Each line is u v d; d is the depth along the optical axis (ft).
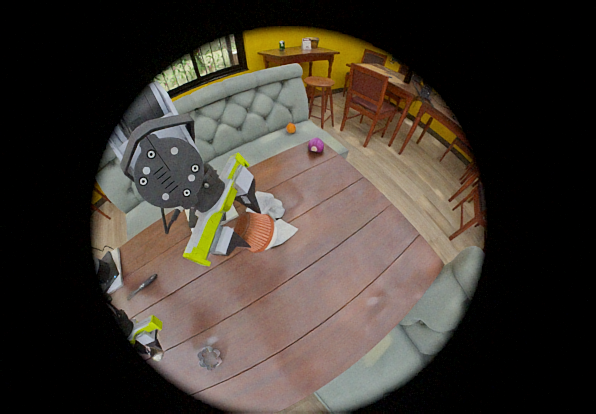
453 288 1.483
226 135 3.851
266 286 1.657
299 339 1.423
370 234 1.879
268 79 3.478
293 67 3.553
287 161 2.415
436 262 1.680
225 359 1.325
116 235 4.663
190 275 1.705
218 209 0.715
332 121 6.541
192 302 1.573
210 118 3.471
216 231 0.769
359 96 4.943
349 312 1.516
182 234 1.930
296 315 1.525
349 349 1.352
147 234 1.939
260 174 2.313
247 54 4.776
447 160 6.056
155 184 0.399
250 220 0.940
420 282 1.594
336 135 6.500
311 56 4.678
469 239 4.284
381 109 5.021
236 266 1.752
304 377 1.250
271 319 1.511
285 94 3.935
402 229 1.894
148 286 1.629
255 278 1.694
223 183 0.768
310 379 1.238
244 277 1.700
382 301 1.541
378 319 1.463
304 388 1.197
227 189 0.761
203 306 1.559
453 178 5.541
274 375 1.264
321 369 1.280
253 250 1.028
